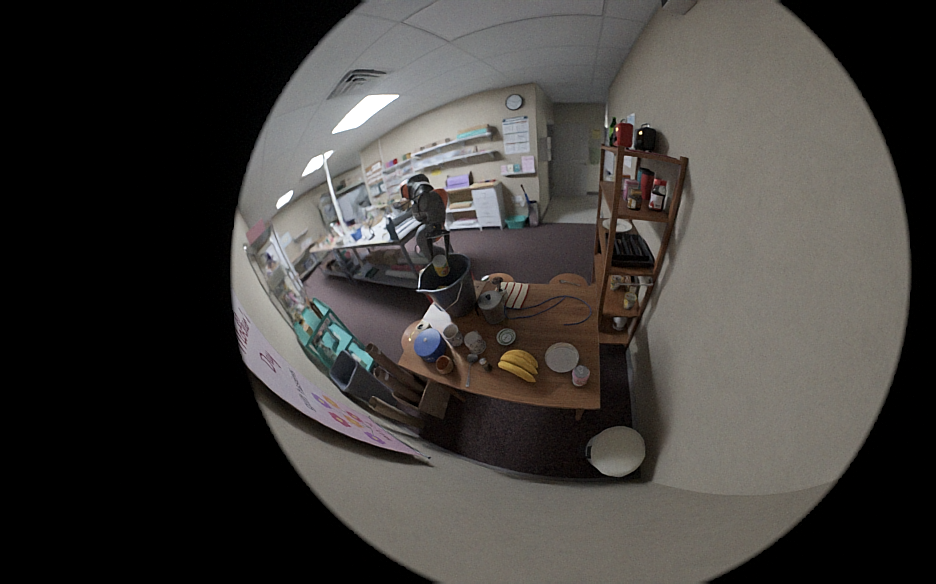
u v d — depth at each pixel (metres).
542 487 0.534
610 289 1.492
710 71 0.305
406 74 0.713
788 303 0.230
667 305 0.899
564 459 0.886
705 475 0.275
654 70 0.707
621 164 0.699
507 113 2.414
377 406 0.558
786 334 0.221
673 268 0.856
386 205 3.048
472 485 0.351
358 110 0.742
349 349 1.097
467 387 0.658
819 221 0.141
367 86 0.472
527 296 1.111
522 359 0.713
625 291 1.473
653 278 1.062
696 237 0.651
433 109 2.170
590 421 1.119
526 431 1.043
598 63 1.389
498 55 1.027
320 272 2.386
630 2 0.299
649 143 0.902
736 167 0.375
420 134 2.451
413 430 0.839
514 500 0.315
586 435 1.033
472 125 2.500
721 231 0.494
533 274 2.451
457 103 2.185
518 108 2.353
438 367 0.685
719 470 0.238
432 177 3.074
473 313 0.992
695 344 0.605
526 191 3.325
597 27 0.653
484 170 3.060
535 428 1.068
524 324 0.952
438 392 1.045
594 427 1.080
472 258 2.747
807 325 0.167
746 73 0.174
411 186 0.816
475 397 1.209
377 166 2.677
